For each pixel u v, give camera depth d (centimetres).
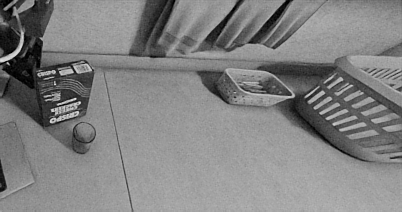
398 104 44.3
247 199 45.5
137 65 76.6
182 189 46.0
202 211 43.0
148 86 71.4
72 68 43.3
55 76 40.9
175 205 43.5
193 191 45.9
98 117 59.5
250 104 66.5
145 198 44.0
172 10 50.4
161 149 53.2
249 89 69.9
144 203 43.3
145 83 72.5
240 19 52.5
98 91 67.6
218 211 43.2
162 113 62.5
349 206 46.0
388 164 55.0
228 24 54.7
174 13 51.0
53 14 58.9
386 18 61.6
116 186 45.4
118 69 77.3
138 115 61.2
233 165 51.4
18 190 43.3
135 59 73.7
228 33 56.1
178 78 76.0
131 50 71.7
